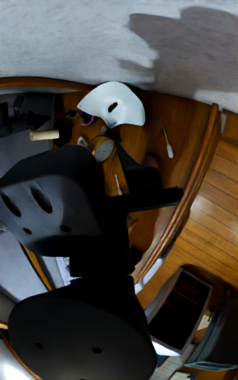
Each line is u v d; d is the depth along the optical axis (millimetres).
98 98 336
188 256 1223
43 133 514
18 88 316
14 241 704
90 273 94
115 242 105
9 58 85
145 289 1847
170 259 1381
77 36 74
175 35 56
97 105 351
